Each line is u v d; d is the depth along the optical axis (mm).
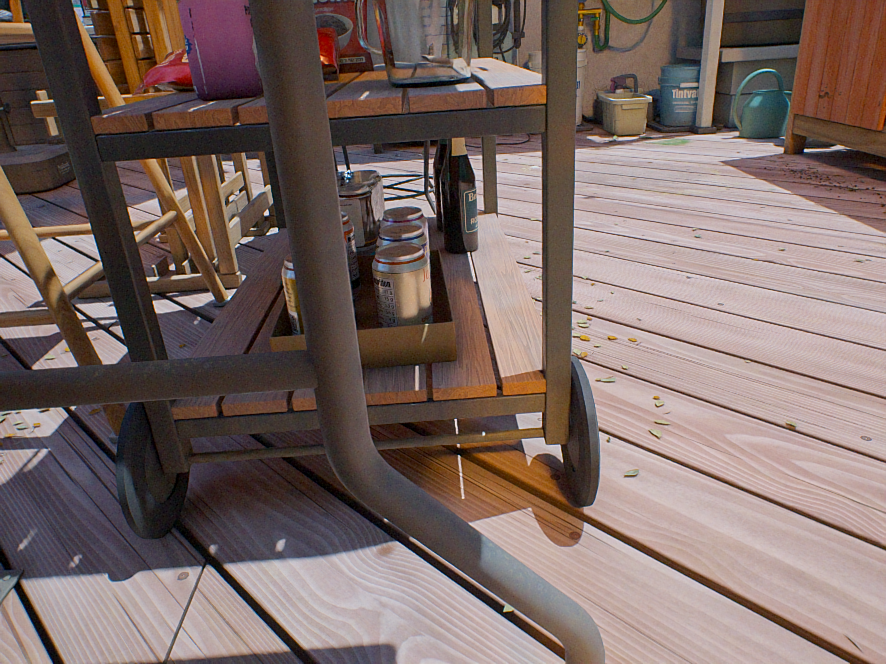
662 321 1191
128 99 1320
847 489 747
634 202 1991
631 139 3032
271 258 1156
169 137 578
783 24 2939
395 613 626
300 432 927
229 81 645
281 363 312
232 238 1500
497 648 584
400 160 2900
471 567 362
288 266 724
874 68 1959
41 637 1383
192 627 626
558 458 835
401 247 756
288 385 314
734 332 1132
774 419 885
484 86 654
